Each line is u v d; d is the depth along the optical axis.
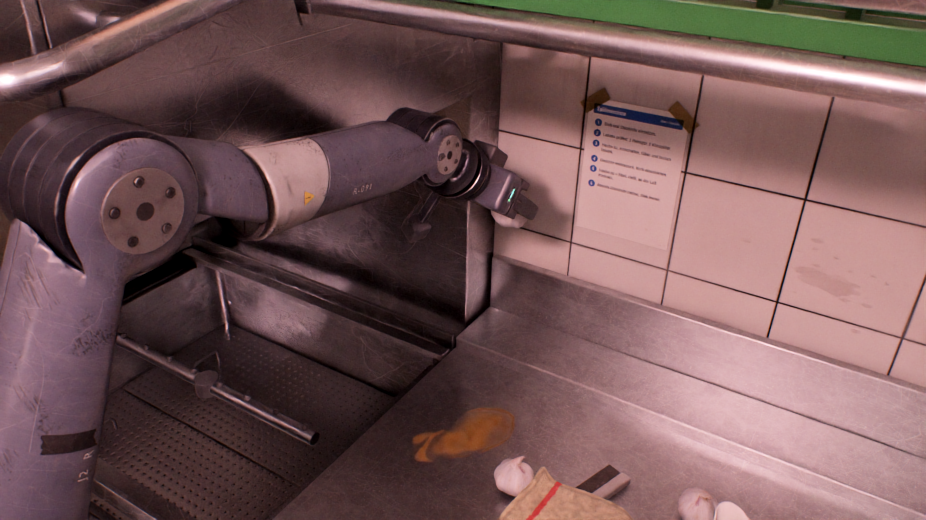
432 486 0.952
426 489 0.947
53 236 0.427
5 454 0.446
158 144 0.451
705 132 0.982
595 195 1.109
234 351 1.511
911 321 0.942
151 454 1.252
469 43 0.995
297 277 1.364
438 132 0.707
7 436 0.445
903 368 0.972
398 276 1.280
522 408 1.089
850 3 0.376
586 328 1.201
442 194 0.795
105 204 0.427
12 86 0.463
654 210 1.068
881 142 0.874
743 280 1.041
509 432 1.044
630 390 1.098
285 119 0.731
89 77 0.542
